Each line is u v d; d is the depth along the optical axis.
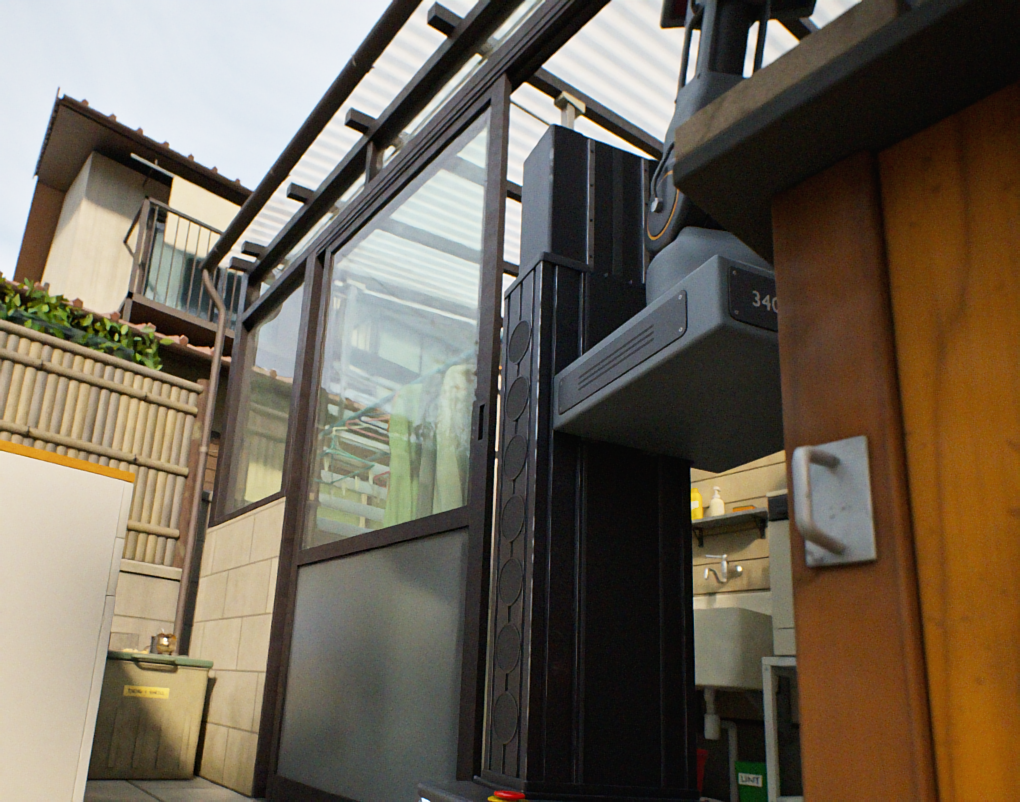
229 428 3.090
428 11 2.011
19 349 2.896
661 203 0.810
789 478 0.286
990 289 0.246
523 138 2.592
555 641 0.843
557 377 0.900
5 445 1.336
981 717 0.227
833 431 0.275
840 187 0.291
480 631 1.460
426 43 2.134
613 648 0.866
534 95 2.387
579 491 0.895
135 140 6.874
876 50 0.249
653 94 2.396
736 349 0.663
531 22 1.700
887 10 0.251
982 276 0.249
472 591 1.498
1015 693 0.221
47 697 1.324
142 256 7.253
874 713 0.245
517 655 0.856
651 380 0.739
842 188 0.290
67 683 1.349
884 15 0.252
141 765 2.368
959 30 0.237
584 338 0.945
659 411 0.812
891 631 0.245
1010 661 0.223
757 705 2.854
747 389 0.740
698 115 0.314
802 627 0.271
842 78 0.259
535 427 0.896
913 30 0.240
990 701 0.225
